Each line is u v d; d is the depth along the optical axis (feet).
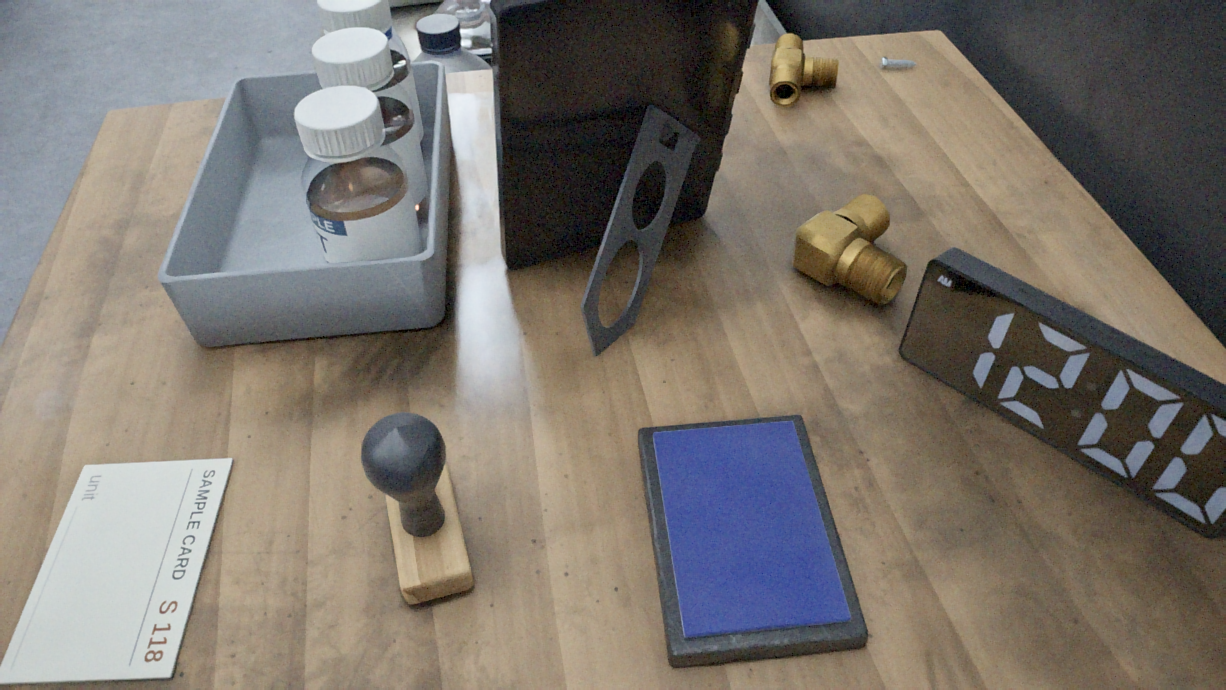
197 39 10.265
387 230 1.435
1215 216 1.542
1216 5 1.471
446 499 1.207
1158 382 1.155
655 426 1.320
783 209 1.748
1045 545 1.209
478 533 1.237
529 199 1.479
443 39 2.555
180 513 1.255
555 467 1.316
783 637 1.081
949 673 1.084
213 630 1.137
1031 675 1.080
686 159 1.501
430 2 4.053
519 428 1.369
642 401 1.404
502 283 1.605
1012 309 1.265
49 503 1.278
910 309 1.543
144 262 1.663
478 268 1.635
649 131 1.410
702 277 1.609
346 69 1.452
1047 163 1.852
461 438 1.356
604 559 1.206
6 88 9.576
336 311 1.464
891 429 1.357
